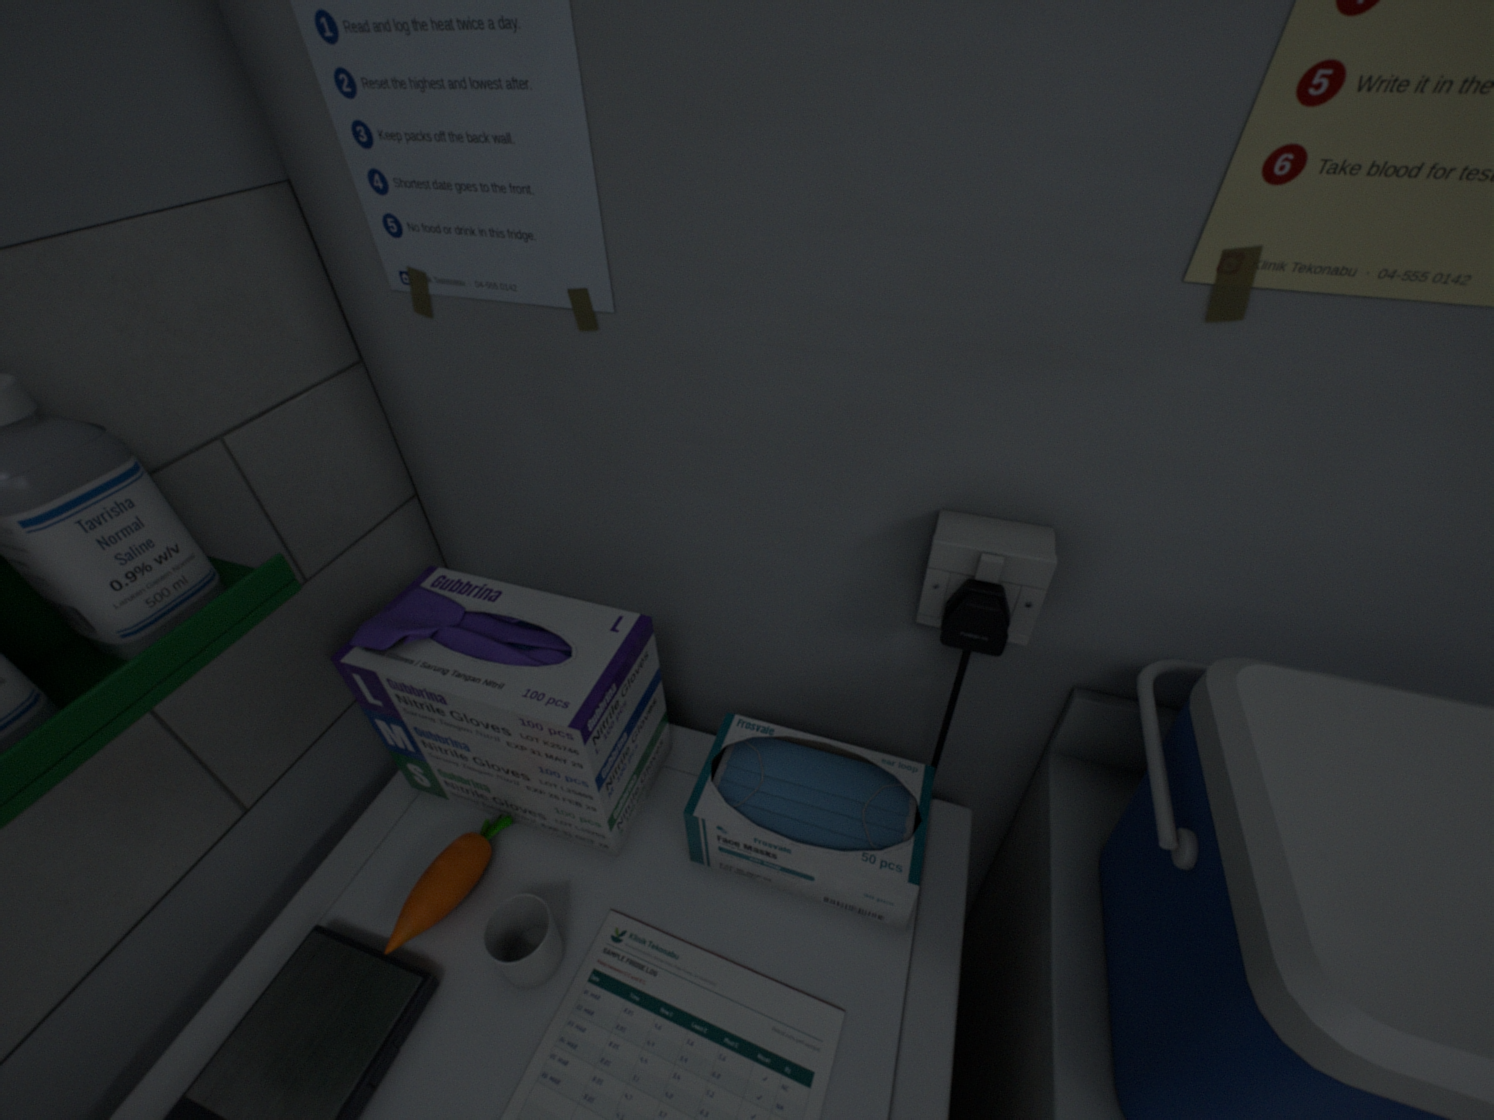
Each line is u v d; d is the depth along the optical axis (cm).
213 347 49.4
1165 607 50.7
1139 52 32.3
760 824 55.6
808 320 45.9
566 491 64.0
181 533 42.3
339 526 62.9
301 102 48.1
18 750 34.9
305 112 48.4
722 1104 47.0
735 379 50.6
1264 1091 30.3
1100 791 59.2
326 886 59.7
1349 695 38.0
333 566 63.1
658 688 62.8
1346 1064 26.4
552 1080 48.3
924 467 50.0
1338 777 34.1
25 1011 46.1
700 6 36.9
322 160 50.4
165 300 45.9
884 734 71.2
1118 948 46.4
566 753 51.6
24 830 44.1
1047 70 33.8
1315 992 27.1
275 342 53.8
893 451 50.0
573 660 54.0
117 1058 52.7
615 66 40.1
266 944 56.1
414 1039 50.6
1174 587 49.4
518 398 58.7
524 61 41.5
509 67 42.0
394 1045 49.3
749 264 44.8
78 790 46.6
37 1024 47.1
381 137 47.6
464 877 56.6
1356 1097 27.5
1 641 40.5
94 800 47.7
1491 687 46.3
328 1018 49.5
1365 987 26.9
